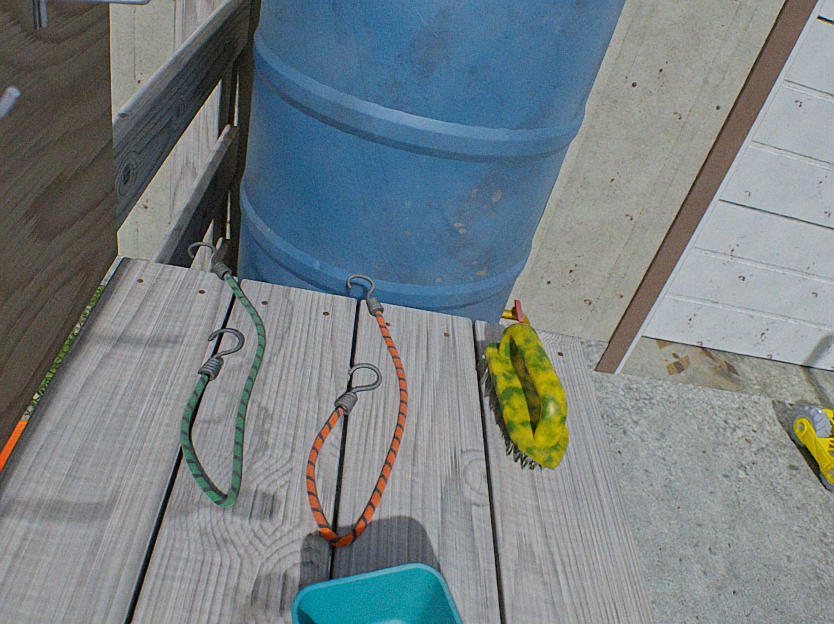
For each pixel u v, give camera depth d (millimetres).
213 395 617
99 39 560
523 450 615
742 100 1535
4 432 511
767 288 2180
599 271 1877
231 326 695
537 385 616
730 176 1674
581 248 1828
